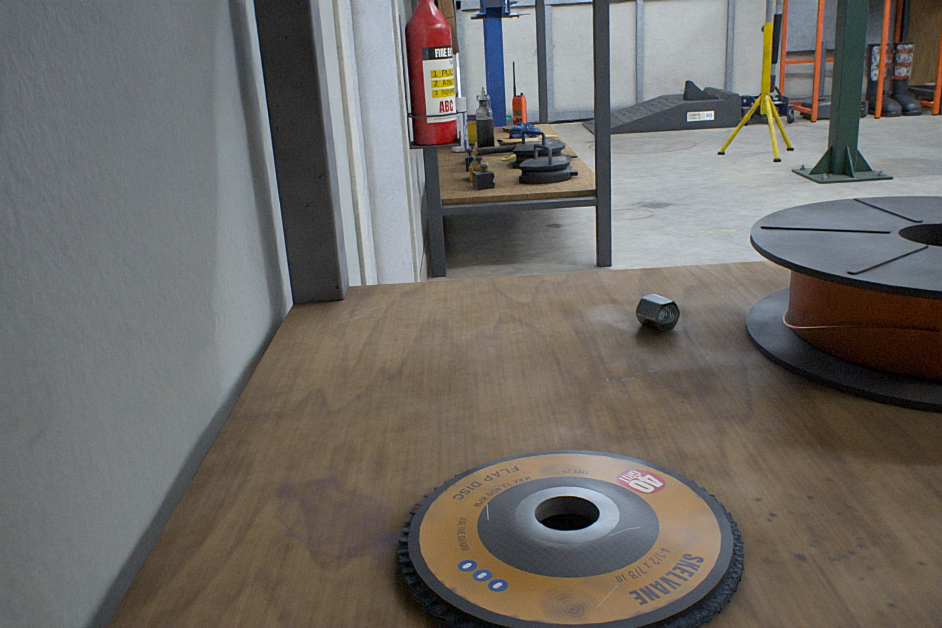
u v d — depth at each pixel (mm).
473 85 5742
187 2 420
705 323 489
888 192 3197
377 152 1861
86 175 296
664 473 319
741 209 3067
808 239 441
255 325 514
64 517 265
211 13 460
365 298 572
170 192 380
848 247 422
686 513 293
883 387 385
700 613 248
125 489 312
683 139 4814
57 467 263
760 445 350
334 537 304
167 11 390
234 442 380
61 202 276
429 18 1945
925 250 409
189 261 400
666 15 5626
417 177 2354
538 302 543
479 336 490
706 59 5720
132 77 343
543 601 253
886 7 4975
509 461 335
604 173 2378
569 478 314
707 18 5637
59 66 281
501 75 4230
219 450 373
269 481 345
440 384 428
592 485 306
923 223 458
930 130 4619
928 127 4730
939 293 353
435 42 1952
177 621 265
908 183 3332
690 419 376
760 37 5682
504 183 2609
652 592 254
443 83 1986
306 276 564
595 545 271
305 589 276
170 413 363
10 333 241
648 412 385
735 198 3249
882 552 277
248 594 276
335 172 567
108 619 291
